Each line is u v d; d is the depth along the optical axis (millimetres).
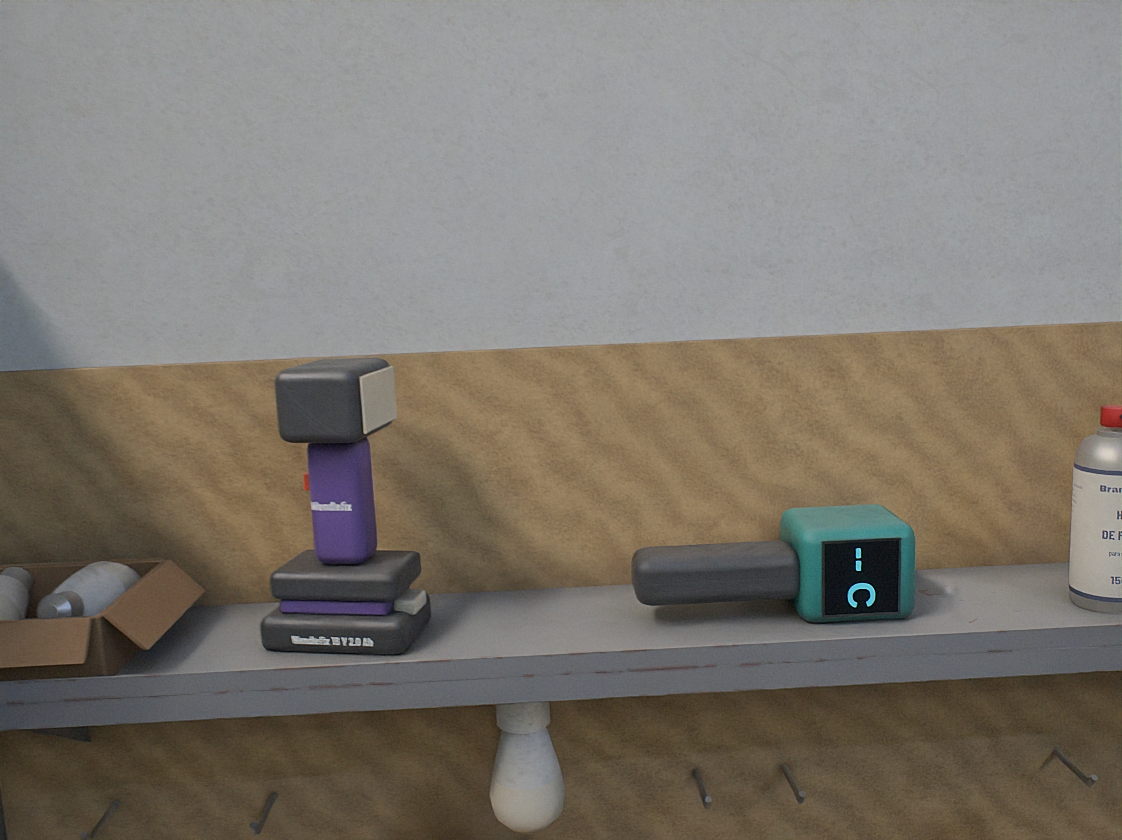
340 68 822
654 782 914
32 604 841
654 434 862
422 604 774
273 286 849
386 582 737
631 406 857
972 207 857
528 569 878
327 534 755
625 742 907
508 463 862
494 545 873
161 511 859
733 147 843
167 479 855
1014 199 857
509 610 831
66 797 898
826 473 872
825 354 855
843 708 909
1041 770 925
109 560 844
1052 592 819
